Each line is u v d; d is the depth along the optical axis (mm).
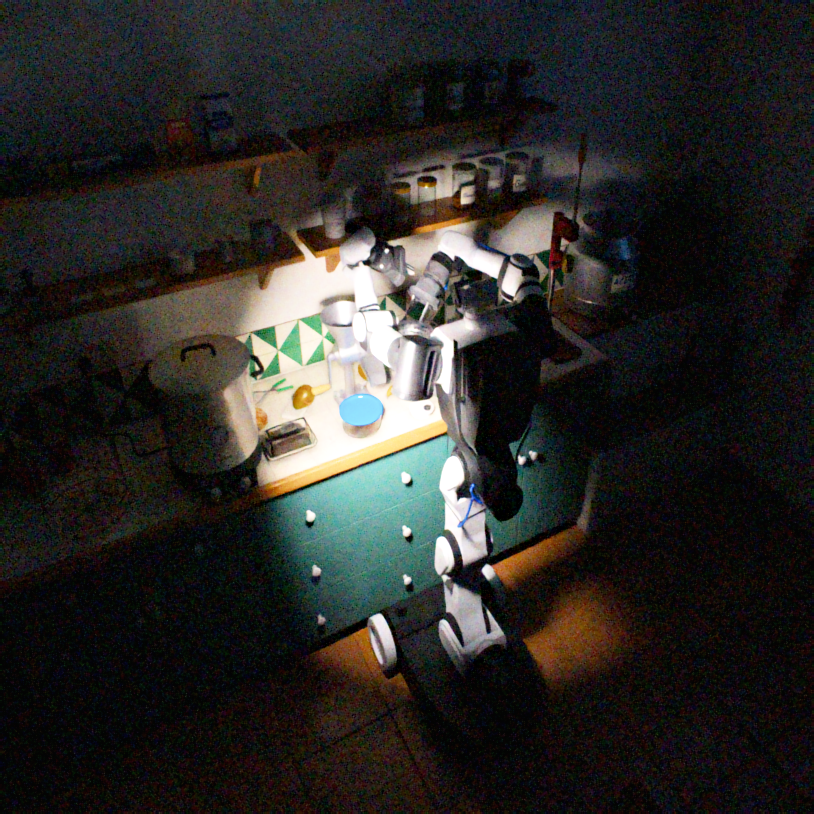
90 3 1944
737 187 3260
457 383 1922
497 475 2046
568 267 2720
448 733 2447
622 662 2798
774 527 3380
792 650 2839
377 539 2677
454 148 2737
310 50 2297
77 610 2136
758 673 2757
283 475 2310
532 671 2568
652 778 2435
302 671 2770
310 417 2560
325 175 2444
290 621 2637
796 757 2491
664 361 3419
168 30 2068
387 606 2892
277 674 2760
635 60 2994
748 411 3500
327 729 2579
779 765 2469
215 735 2562
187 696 2539
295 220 2536
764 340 3319
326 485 2422
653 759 2488
